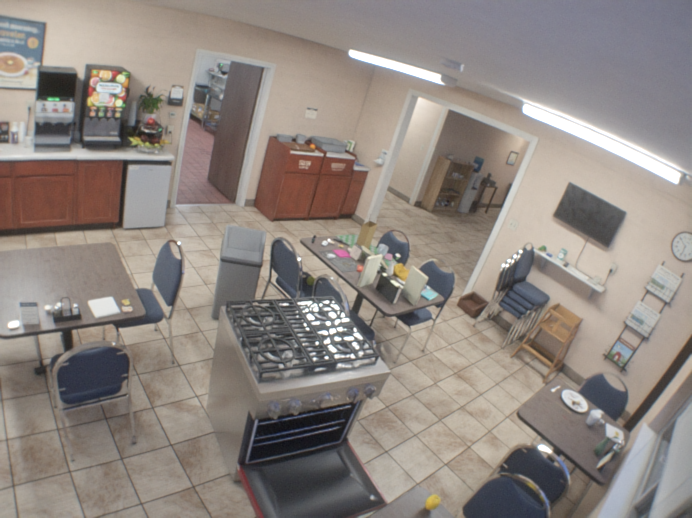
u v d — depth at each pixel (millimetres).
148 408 2589
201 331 3459
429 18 1040
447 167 8274
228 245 3389
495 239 5054
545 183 4492
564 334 4247
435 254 6634
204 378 3003
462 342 4512
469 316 5101
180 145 4991
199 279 4127
